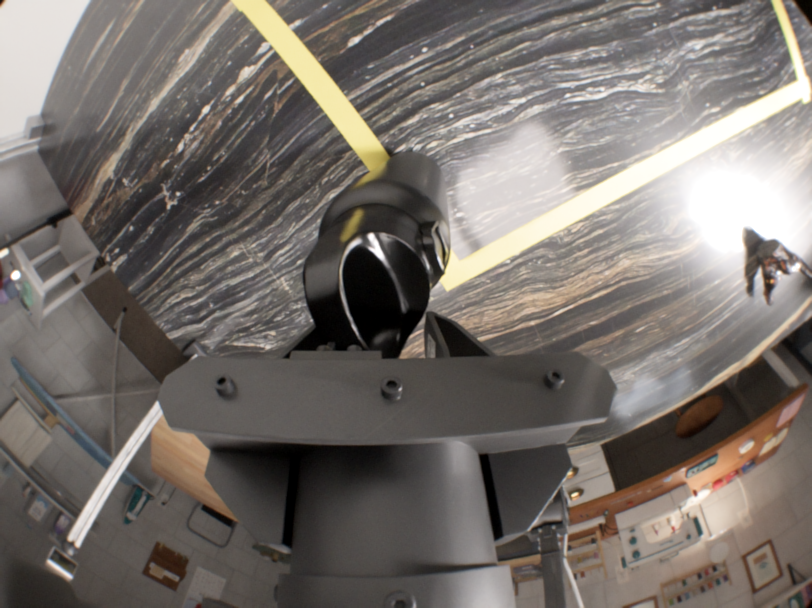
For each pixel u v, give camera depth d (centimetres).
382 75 29.3
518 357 7.5
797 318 34.5
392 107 31.2
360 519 6.0
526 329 44.8
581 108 28.1
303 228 40.3
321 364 7.1
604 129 28.8
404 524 5.9
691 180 29.1
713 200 29.5
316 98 31.1
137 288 49.6
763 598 41.7
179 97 30.9
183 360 197.5
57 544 84.5
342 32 26.6
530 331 44.9
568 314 42.6
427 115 31.3
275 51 28.0
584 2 20.7
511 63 26.8
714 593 66.5
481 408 6.4
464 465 7.6
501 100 29.3
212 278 46.3
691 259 34.8
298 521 6.8
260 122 33.0
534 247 38.1
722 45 17.4
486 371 7.1
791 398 67.1
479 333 46.1
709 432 135.1
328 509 6.4
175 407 5.9
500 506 7.5
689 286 37.0
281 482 7.9
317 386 6.7
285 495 7.6
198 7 23.7
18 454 86.6
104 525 125.7
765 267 29.4
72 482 121.0
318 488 7.0
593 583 118.9
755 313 36.6
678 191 30.4
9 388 102.9
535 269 39.7
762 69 16.3
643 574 104.0
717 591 65.9
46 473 106.5
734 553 73.8
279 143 34.4
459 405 6.5
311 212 39.0
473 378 7.0
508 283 41.3
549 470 8.3
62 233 115.5
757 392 122.2
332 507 6.4
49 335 143.8
